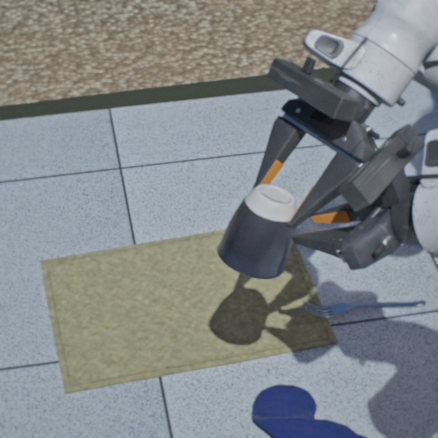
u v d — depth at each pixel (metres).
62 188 1.983
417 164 2.023
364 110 1.283
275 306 1.729
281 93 2.218
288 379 1.613
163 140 2.096
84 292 1.762
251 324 1.699
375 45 1.258
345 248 1.150
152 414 1.565
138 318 1.713
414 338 1.674
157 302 1.741
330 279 1.782
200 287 1.767
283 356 1.650
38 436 1.536
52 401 1.586
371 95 1.275
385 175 1.135
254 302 1.737
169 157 2.052
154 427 1.546
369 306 1.731
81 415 1.565
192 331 1.689
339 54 1.268
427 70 1.320
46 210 1.934
